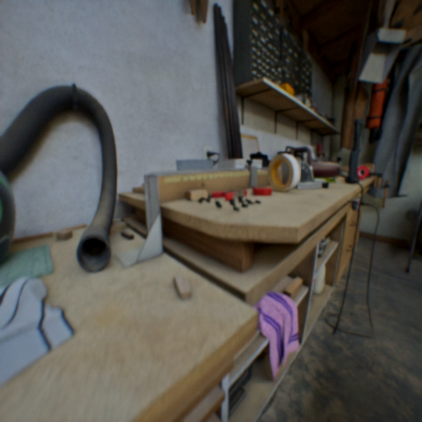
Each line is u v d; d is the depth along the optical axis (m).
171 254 0.469
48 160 0.593
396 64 2.252
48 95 0.528
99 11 0.633
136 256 0.424
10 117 0.523
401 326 1.204
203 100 1.035
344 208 0.878
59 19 0.569
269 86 1.055
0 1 0.504
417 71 1.874
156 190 0.413
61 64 0.581
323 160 2.756
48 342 0.200
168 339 0.216
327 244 1.363
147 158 0.862
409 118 2.000
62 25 0.574
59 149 0.611
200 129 1.051
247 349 0.611
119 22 0.679
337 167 0.817
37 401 0.153
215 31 1.015
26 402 0.153
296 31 1.591
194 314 0.258
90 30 0.621
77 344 0.200
